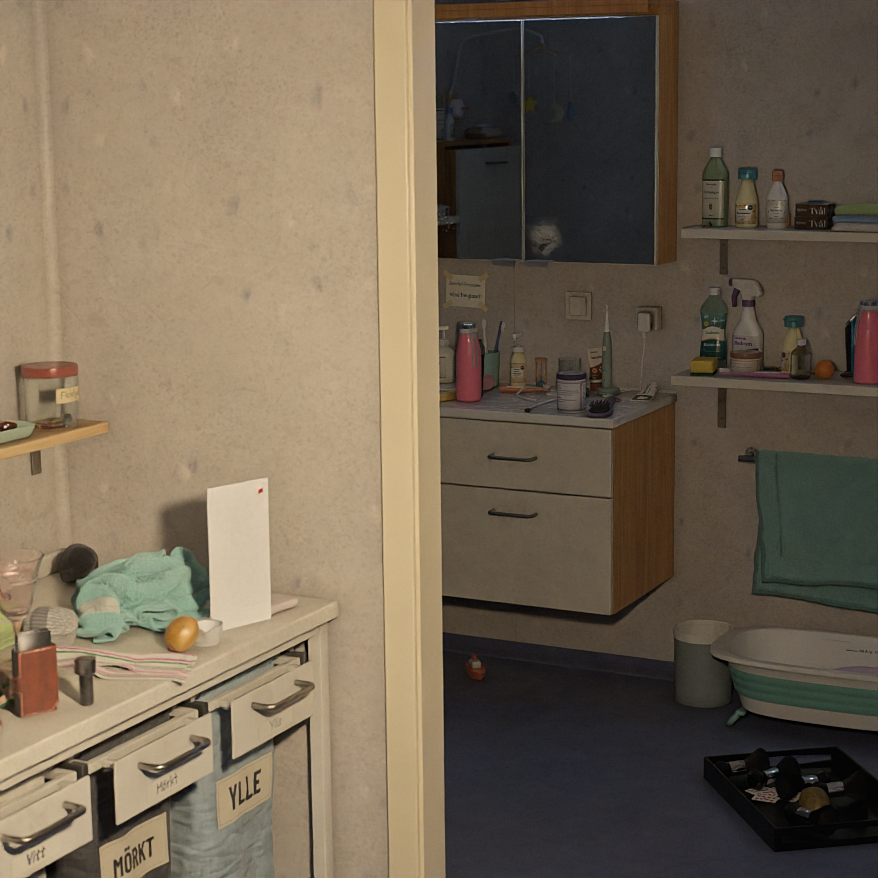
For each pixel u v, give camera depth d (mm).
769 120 5266
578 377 5175
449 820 4605
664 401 5430
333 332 3089
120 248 3254
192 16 3114
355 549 3136
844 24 5131
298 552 3188
